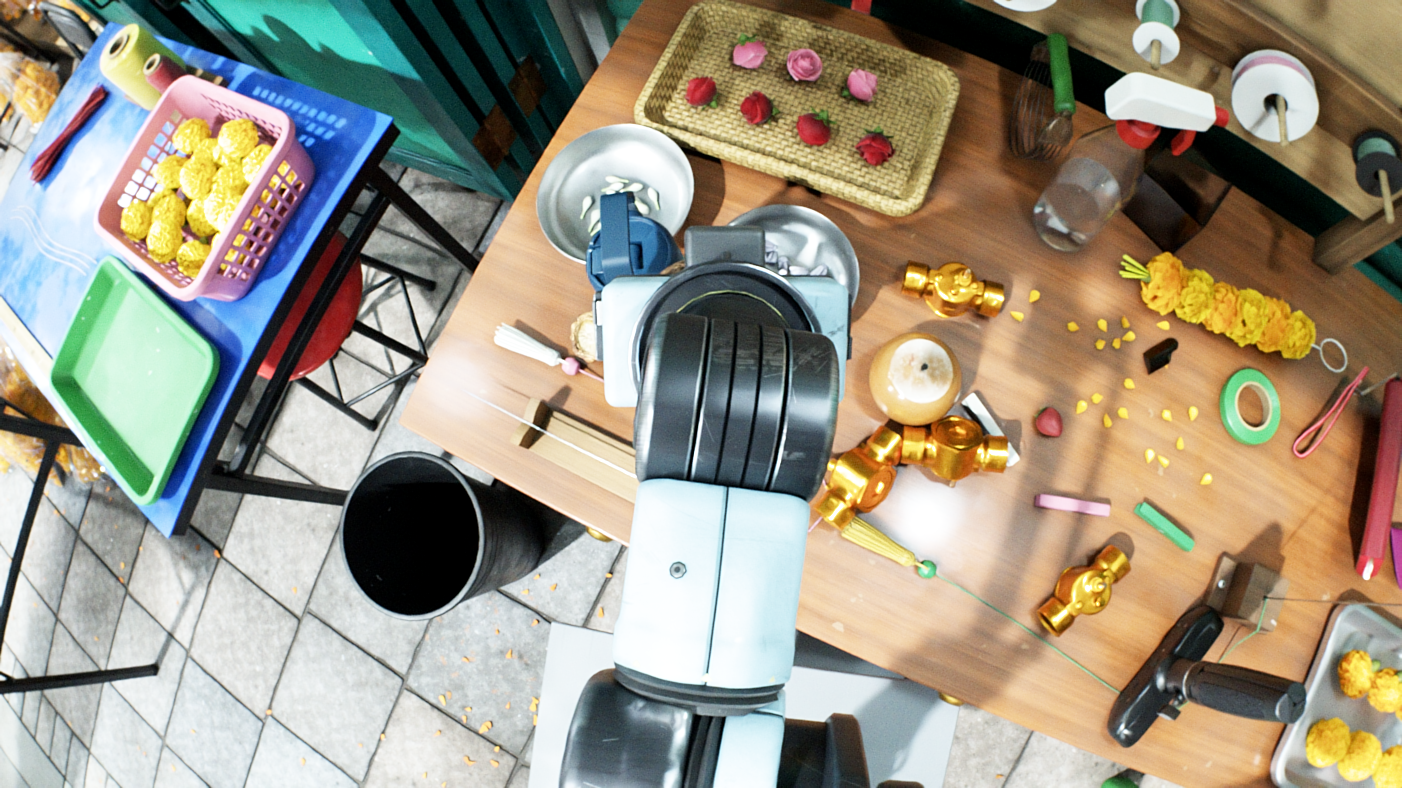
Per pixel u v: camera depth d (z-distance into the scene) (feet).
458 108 3.516
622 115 2.360
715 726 0.538
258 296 2.456
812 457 0.571
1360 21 1.095
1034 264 2.116
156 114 2.355
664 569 0.557
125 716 4.805
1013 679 1.912
